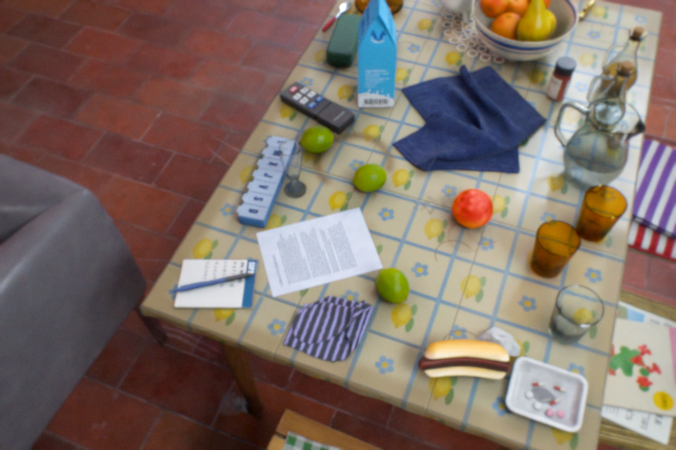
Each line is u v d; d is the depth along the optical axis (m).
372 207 1.251
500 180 1.285
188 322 1.112
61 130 2.444
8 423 1.326
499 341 1.047
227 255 1.192
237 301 1.128
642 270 2.021
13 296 1.215
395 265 1.171
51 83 2.604
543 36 1.377
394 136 1.363
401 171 1.304
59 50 2.728
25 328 1.275
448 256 1.180
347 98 1.435
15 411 1.334
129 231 2.154
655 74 2.558
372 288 1.143
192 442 1.732
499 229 1.214
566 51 1.514
